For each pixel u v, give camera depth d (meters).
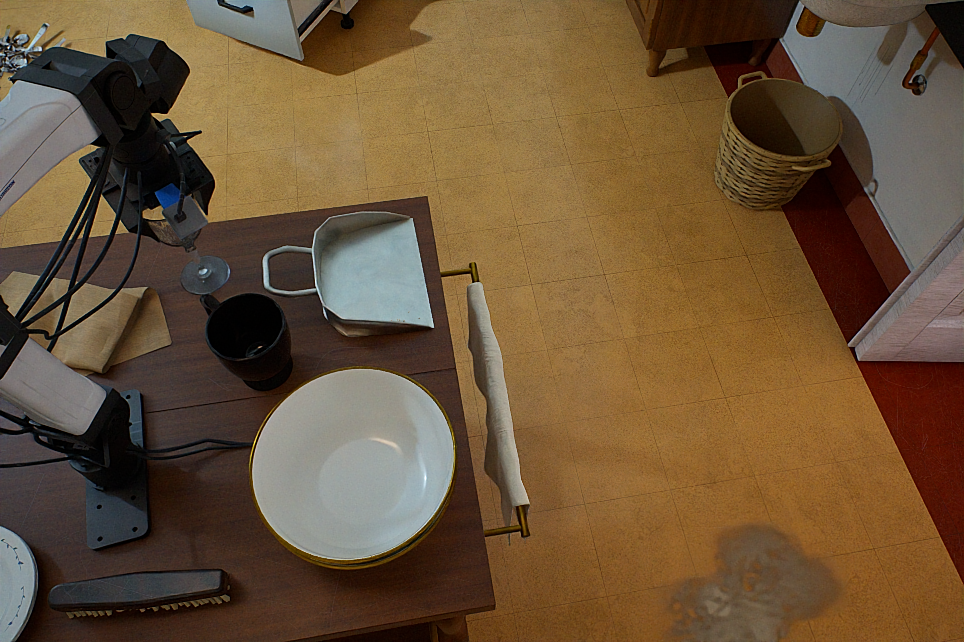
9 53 2.429
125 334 1.025
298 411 0.881
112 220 2.095
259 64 2.437
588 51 2.487
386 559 0.792
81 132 0.680
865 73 1.983
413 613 0.845
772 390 1.838
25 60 2.422
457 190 2.165
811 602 1.579
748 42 2.519
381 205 1.155
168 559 0.873
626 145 2.265
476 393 1.826
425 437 0.894
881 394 1.836
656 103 2.361
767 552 1.633
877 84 1.941
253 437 0.953
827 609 1.572
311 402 0.888
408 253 1.106
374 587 0.859
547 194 2.160
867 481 1.719
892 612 1.570
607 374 1.857
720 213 2.130
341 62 2.446
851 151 2.090
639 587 1.592
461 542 0.887
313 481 0.885
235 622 0.838
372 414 0.920
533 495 1.694
